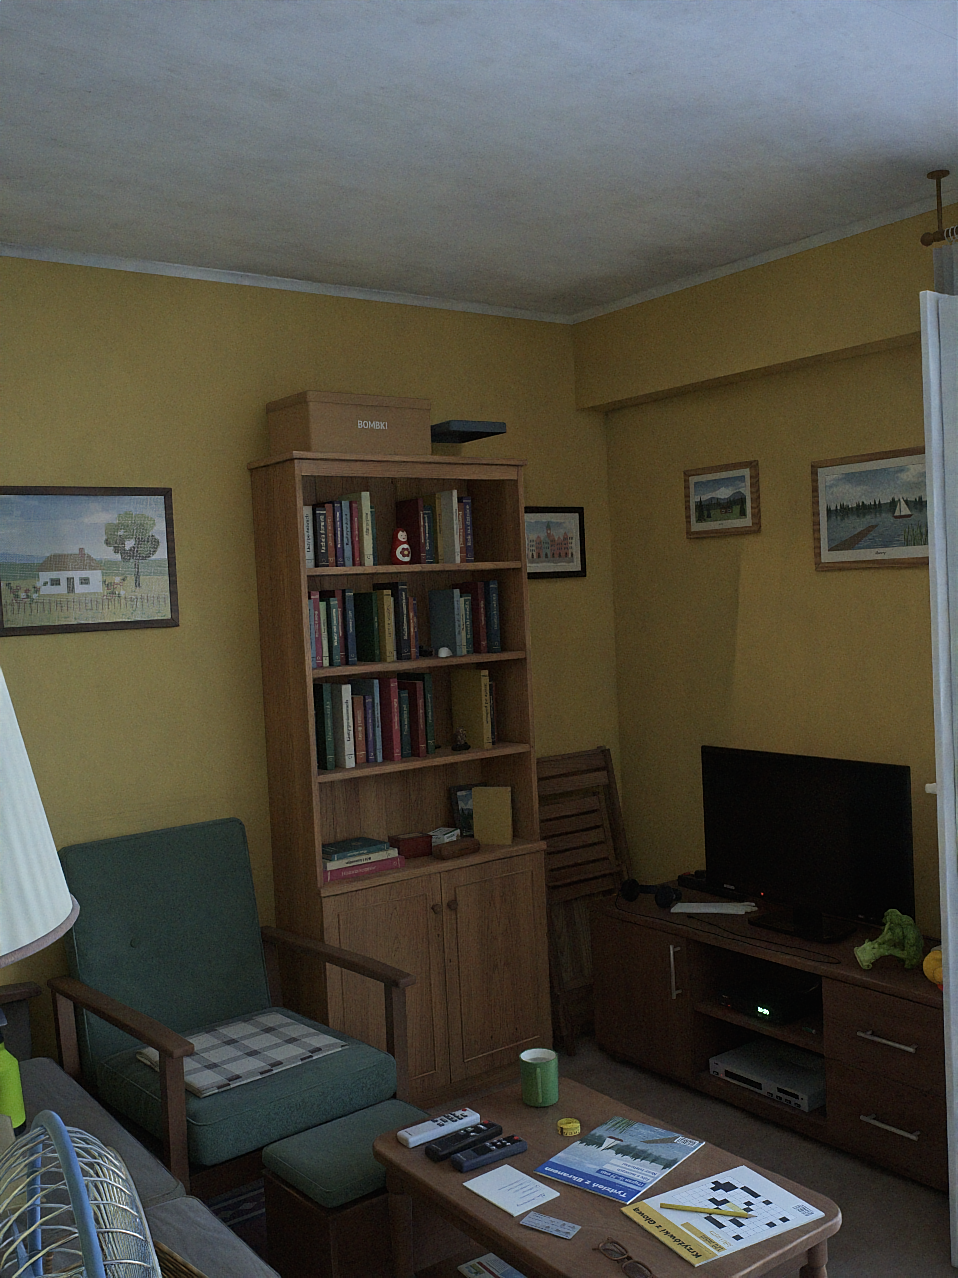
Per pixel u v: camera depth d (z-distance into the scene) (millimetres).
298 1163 2478
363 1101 2815
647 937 3642
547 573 4148
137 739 3303
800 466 3644
